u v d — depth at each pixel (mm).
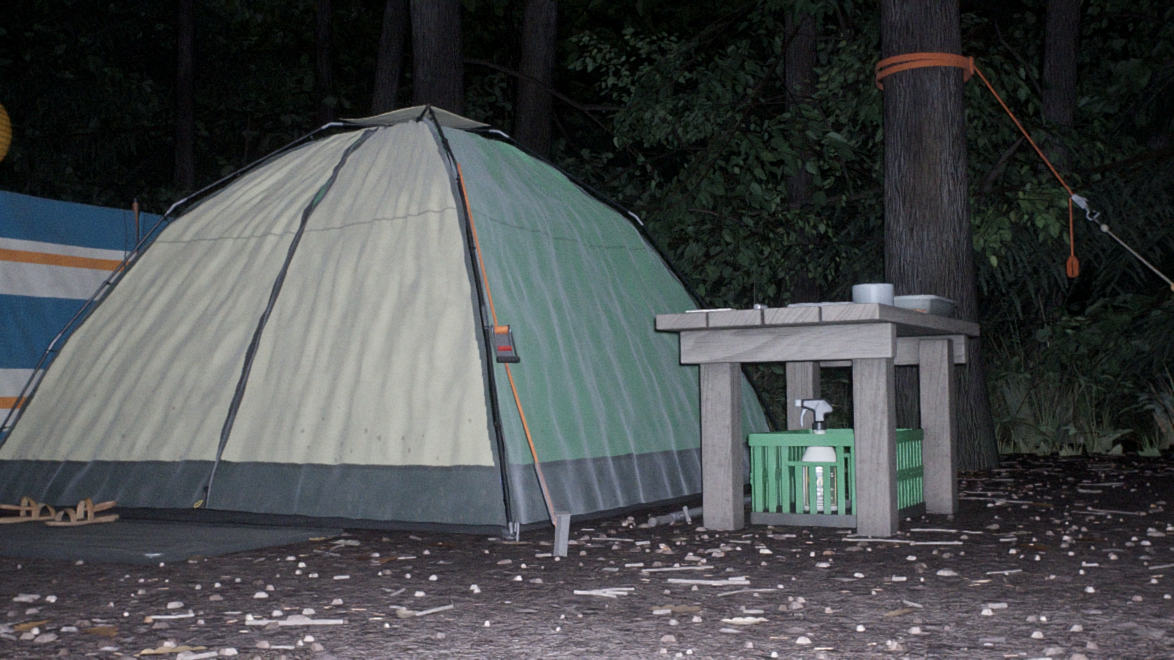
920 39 4835
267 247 3408
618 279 3790
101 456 3291
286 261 3327
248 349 3215
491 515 2633
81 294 4221
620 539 2530
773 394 6535
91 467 3286
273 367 3158
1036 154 8199
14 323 3990
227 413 3146
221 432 3125
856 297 2599
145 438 3251
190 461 3131
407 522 2922
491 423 2729
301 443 2989
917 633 1493
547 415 2946
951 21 4850
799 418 3203
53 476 3348
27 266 4045
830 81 8503
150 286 3525
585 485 2961
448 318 2928
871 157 10300
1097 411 6705
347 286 3177
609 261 3774
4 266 3971
